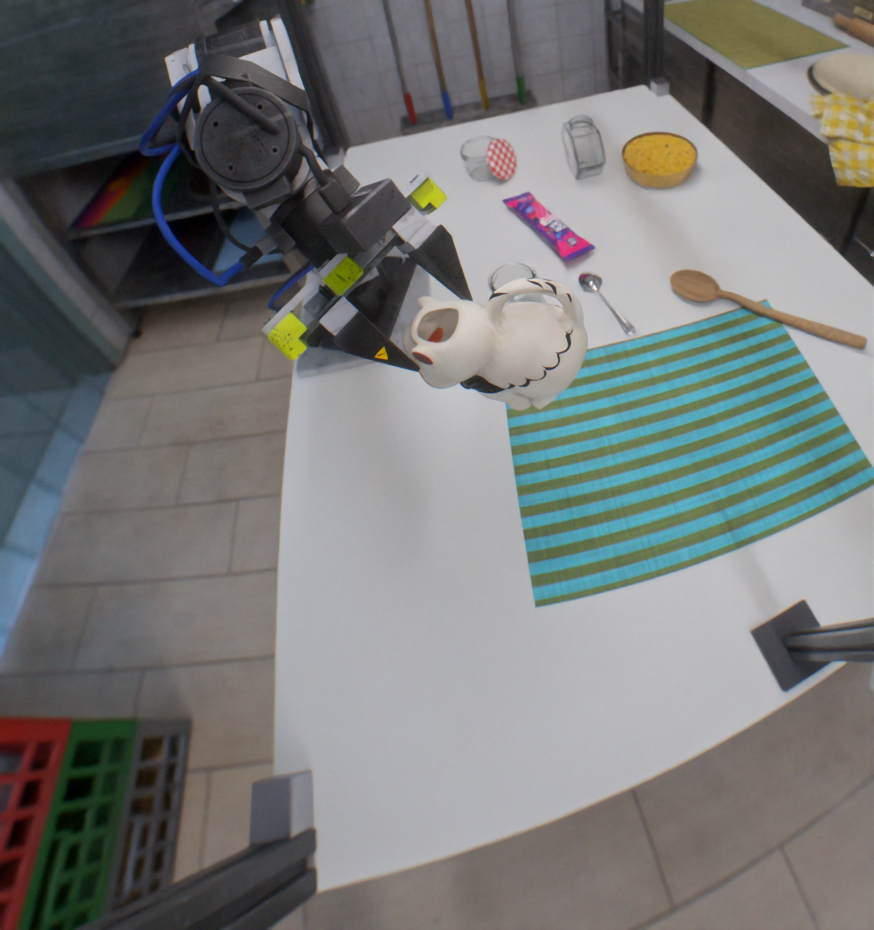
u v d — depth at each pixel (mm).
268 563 704
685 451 437
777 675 226
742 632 267
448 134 1065
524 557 341
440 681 234
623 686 236
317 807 136
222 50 260
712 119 1384
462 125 1100
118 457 832
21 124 798
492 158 869
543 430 468
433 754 182
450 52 2397
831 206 937
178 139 205
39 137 834
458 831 137
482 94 2421
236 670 487
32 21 731
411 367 270
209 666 478
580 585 316
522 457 438
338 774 158
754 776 388
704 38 1239
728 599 296
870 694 471
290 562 307
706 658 251
